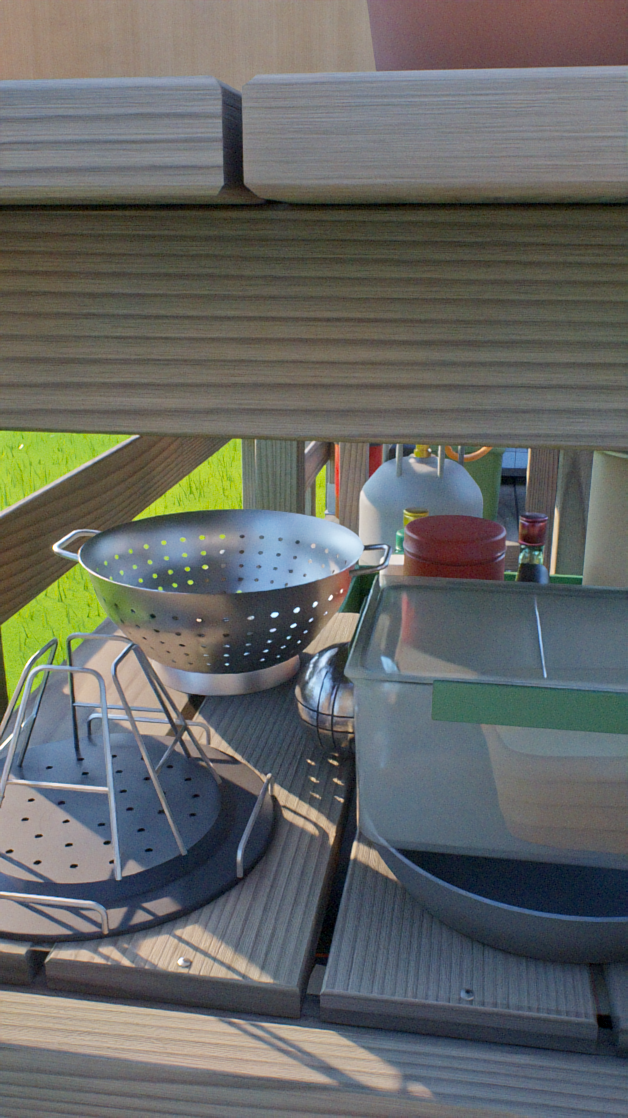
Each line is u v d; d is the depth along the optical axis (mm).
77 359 316
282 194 241
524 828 469
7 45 419
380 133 231
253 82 233
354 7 394
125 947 466
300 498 1399
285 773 616
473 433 304
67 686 734
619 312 286
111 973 455
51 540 1024
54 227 304
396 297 295
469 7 252
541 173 228
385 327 298
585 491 1317
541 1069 398
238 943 469
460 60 258
